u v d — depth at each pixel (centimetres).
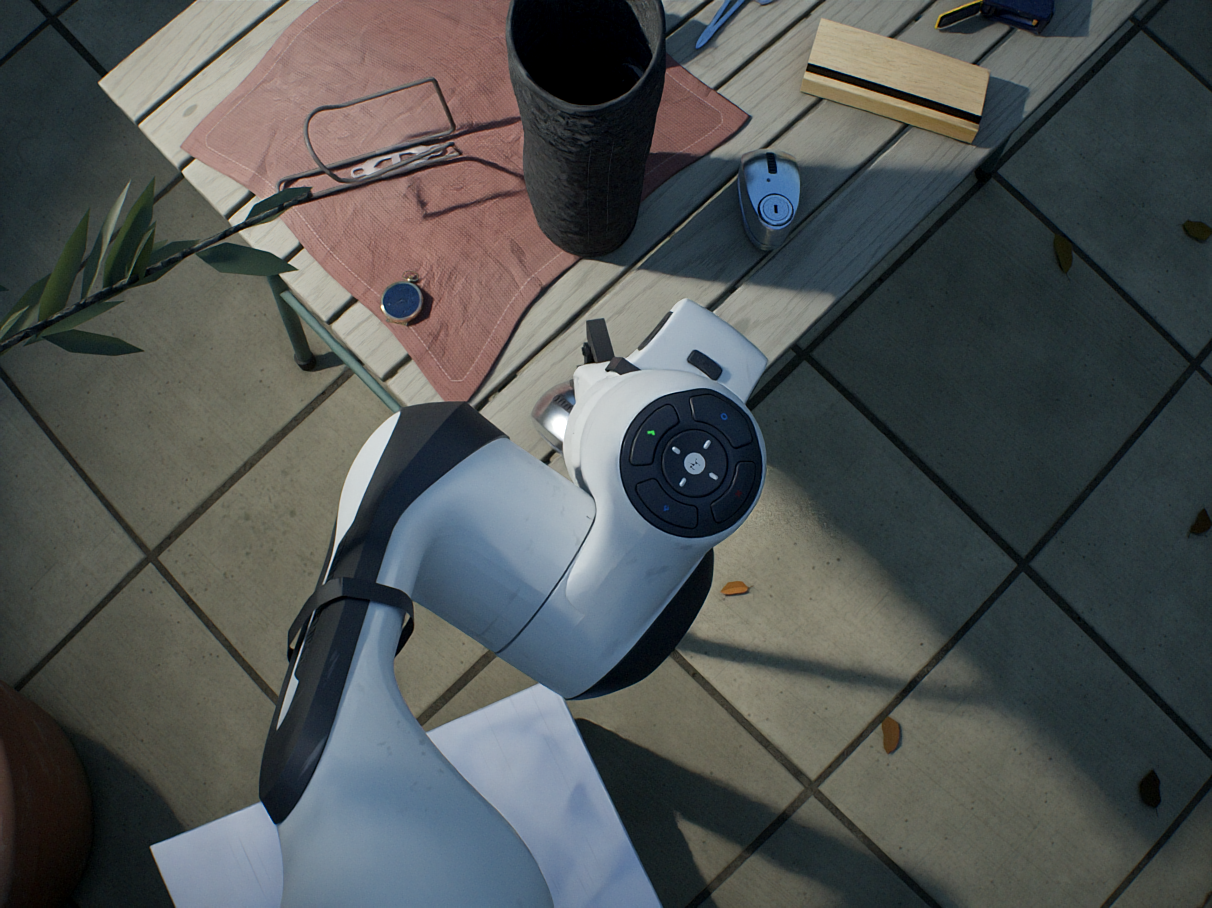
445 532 63.6
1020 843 163.6
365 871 47.4
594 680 66.3
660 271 105.4
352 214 106.3
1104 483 175.6
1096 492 175.3
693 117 108.7
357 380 178.5
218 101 109.2
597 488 65.6
